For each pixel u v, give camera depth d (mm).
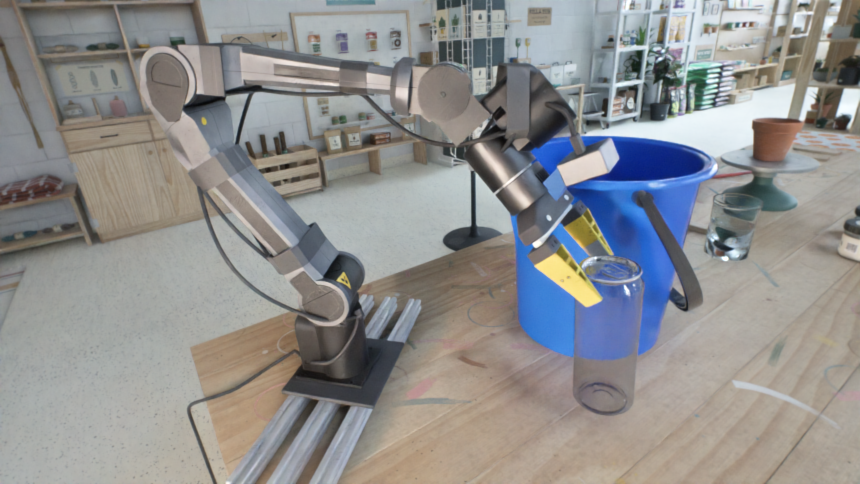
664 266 558
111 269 2799
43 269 2865
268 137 3958
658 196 503
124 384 1774
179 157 480
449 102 417
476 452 490
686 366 593
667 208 514
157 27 3265
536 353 639
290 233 507
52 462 1436
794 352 603
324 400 548
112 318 2249
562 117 411
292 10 3747
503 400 559
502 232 2945
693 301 535
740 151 1163
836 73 3618
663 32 6216
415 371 620
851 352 595
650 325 600
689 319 689
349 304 516
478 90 2335
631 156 693
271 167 3971
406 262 2627
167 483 1341
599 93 6328
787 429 489
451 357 643
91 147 2992
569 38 5664
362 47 4160
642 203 479
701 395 544
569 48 5718
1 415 1649
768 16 8429
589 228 471
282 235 503
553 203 443
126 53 3210
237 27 3557
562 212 445
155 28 3260
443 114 422
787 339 629
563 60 5724
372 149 4297
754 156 1089
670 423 509
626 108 6093
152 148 3196
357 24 4067
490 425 524
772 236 937
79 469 1405
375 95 4304
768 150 1051
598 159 381
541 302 623
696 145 4789
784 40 8456
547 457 478
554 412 536
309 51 3928
